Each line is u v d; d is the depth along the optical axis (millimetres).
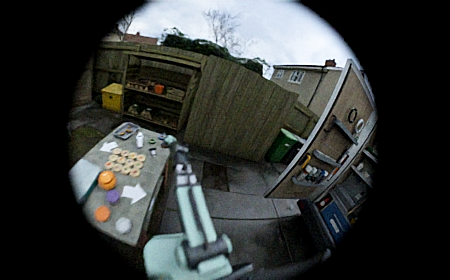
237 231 1225
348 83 517
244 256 941
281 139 2737
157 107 2730
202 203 390
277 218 1558
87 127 1388
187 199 378
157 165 729
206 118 2078
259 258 939
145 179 601
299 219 1614
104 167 497
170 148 602
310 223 1114
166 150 884
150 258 259
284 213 1676
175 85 2495
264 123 2181
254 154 2557
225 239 322
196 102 1917
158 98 2780
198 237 289
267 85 1807
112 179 423
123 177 529
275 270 226
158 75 2314
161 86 2175
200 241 281
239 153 2518
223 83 1778
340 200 949
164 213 1107
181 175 447
